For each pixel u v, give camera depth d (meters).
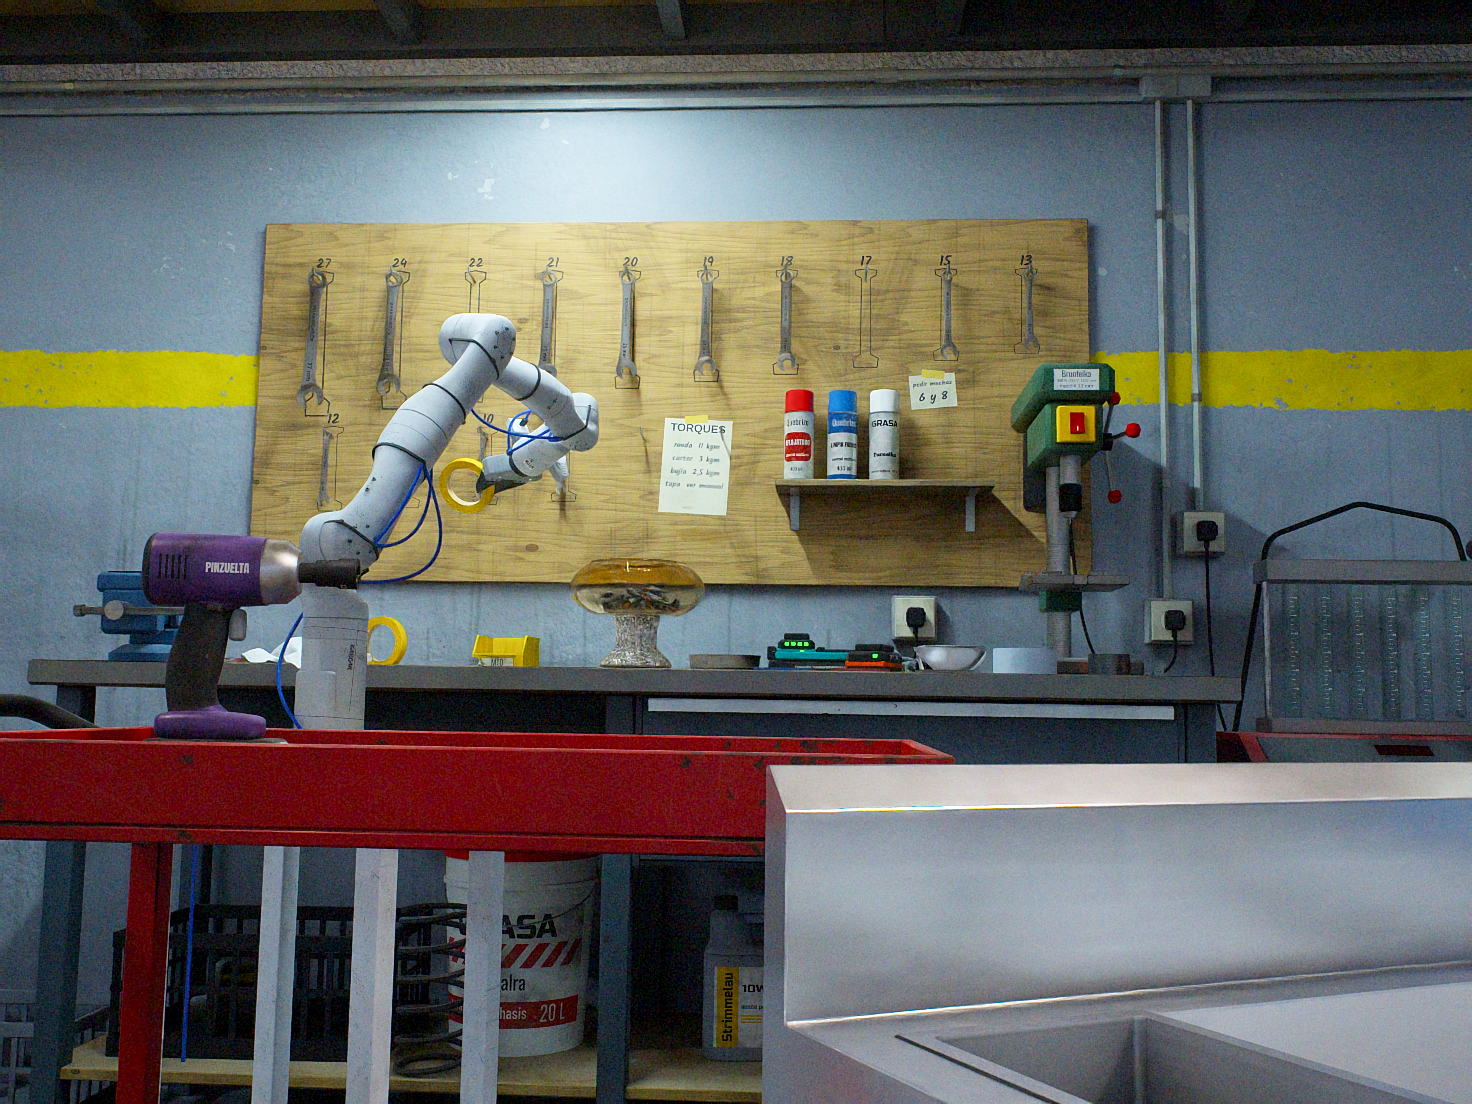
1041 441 2.686
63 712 1.352
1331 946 0.727
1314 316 3.011
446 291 3.119
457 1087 2.362
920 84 3.124
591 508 3.044
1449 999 0.704
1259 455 2.986
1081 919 0.661
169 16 3.204
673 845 0.930
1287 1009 0.658
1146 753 2.330
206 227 3.195
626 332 3.034
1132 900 0.675
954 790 0.645
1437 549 2.941
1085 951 0.660
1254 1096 0.552
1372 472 2.967
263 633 3.083
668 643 3.023
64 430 3.164
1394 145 3.040
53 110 3.227
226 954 2.849
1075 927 0.659
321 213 3.181
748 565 3.008
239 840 0.949
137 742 0.963
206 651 1.252
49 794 0.961
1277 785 0.730
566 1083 2.361
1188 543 2.926
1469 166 3.025
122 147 3.230
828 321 3.056
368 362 3.113
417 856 3.008
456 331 2.197
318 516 2.017
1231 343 3.016
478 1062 1.981
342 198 3.182
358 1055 1.742
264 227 3.186
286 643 2.041
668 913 2.961
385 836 0.943
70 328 3.190
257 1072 2.116
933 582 2.979
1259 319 3.018
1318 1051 0.663
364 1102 1.732
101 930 3.034
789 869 0.598
